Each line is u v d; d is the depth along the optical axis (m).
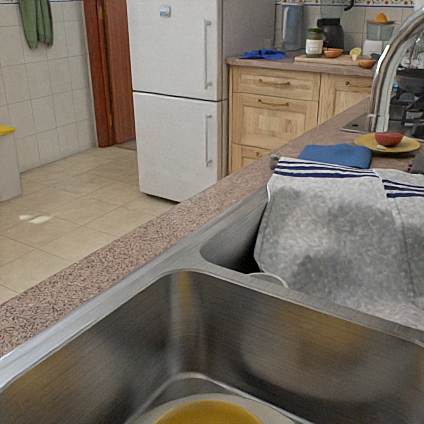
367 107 1.628
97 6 3.890
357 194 0.932
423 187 0.943
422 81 1.541
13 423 0.524
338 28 2.724
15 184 3.314
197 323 0.743
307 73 2.514
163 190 3.185
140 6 2.784
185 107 2.865
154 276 0.696
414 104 1.488
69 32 3.852
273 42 3.123
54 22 3.719
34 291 0.668
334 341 0.628
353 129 1.365
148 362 0.710
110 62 4.115
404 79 1.585
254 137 2.808
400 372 0.591
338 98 2.480
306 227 0.953
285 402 0.700
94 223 2.973
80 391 0.603
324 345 0.637
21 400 0.530
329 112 2.524
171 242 0.791
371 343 0.601
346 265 0.928
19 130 3.676
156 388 0.737
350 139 1.301
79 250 2.675
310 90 2.545
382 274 0.920
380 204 0.904
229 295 0.697
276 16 3.093
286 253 0.907
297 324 0.650
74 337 0.581
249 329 0.696
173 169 3.078
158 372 0.735
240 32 2.777
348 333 0.613
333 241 0.939
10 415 0.519
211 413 0.623
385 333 0.587
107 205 3.211
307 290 0.901
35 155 3.845
